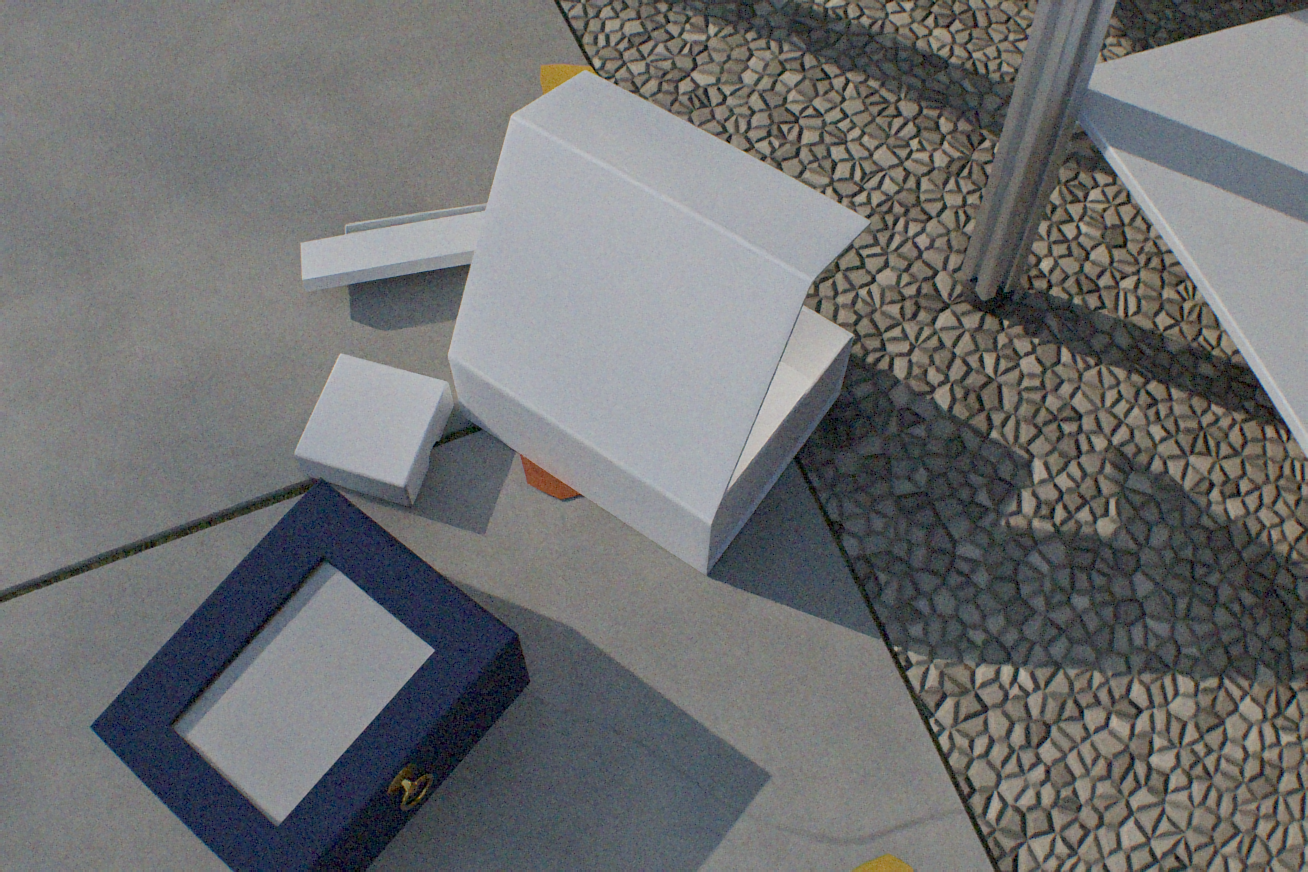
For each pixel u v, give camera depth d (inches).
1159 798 33.76
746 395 32.28
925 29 47.66
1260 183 32.59
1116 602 36.64
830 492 38.48
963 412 39.72
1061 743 34.66
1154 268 42.35
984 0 48.53
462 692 31.84
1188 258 31.39
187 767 30.79
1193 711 34.95
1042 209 37.29
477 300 35.52
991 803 33.92
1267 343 30.11
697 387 32.93
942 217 43.30
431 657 32.26
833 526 38.02
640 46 47.15
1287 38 35.44
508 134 33.01
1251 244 31.58
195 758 30.91
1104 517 37.96
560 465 37.68
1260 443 39.09
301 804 30.41
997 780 34.22
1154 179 32.56
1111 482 38.51
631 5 48.22
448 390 38.99
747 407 32.39
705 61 46.75
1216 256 31.37
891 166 44.36
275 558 33.54
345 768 30.87
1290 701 34.94
